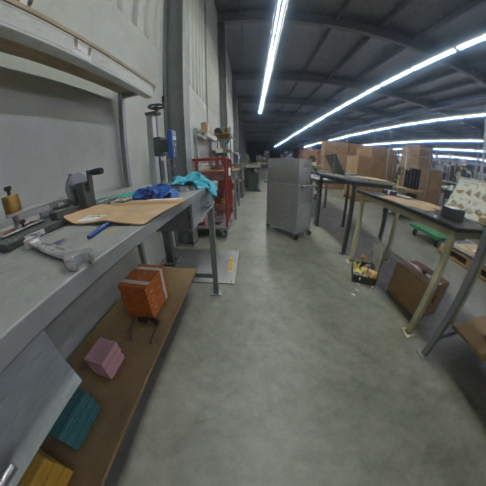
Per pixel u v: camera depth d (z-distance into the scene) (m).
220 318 1.319
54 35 0.311
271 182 2.764
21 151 0.528
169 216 0.517
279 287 1.636
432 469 0.258
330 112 8.408
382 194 1.541
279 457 0.507
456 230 0.642
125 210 0.503
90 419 0.446
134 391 0.611
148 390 0.797
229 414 0.704
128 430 0.588
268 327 1.222
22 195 0.569
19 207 0.335
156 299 1.052
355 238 1.857
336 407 0.672
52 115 0.642
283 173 2.522
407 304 1.165
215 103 4.854
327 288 1.571
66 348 0.767
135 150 1.458
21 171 0.547
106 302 1.158
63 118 0.713
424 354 0.774
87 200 0.528
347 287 1.554
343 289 1.534
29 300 0.149
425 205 1.137
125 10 0.853
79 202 0.525
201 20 2.785
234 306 1.435
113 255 0.286
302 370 0.898
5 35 0.181
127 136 1.318
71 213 0.455
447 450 0.290
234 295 1.560
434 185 3.920
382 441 0.461
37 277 0.192
